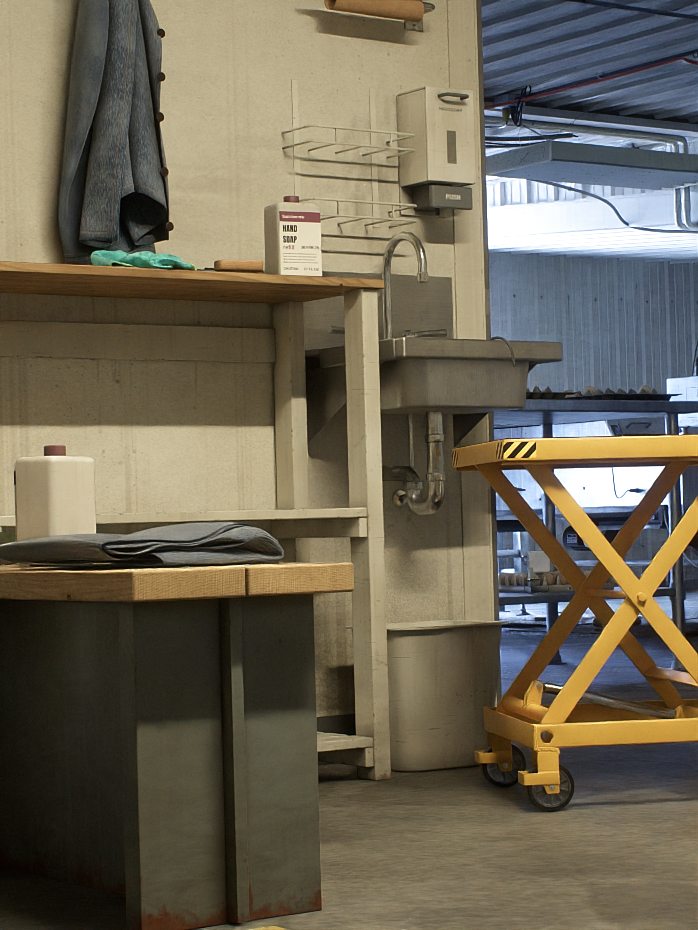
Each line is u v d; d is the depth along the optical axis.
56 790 3.255
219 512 4.253
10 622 3.368
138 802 2.816
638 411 7.171
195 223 4.632
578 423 10.355
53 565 3.087
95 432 4.481
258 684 2.923
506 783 4.262
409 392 4.532
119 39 4.365
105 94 4.352
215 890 2.874
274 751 2.933
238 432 4.673
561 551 4.302
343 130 4.854
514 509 4.291
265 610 2.933
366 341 4.460
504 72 9.907
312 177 4.803
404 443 4.916
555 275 14.771
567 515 3.928
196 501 4.609
